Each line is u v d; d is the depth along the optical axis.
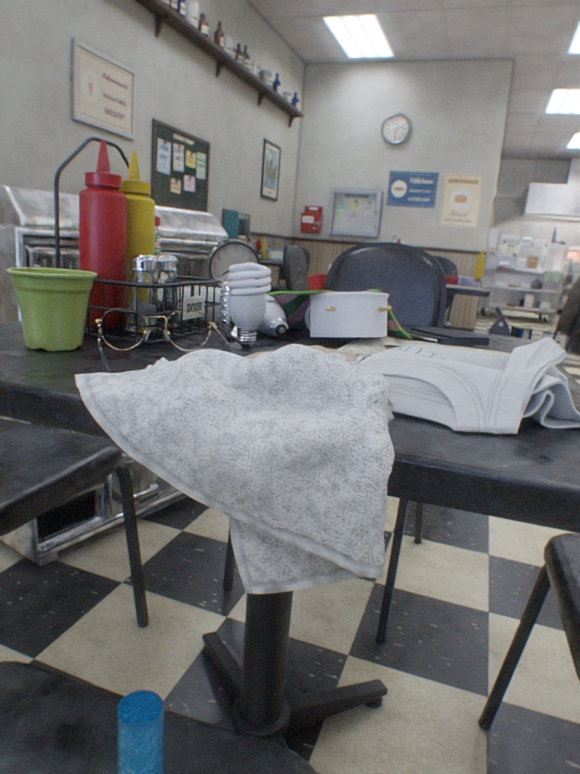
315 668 1.144
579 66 5.879
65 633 1.183
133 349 0.626
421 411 0.439
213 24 4.531
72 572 1.404
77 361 0.546
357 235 6.800
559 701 1.093
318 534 0.363
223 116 4.957
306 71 6.644
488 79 5.982
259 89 5.452
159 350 0.632
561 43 5.322
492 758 0.953
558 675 1.167
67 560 1.454
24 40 2.806
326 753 0.943
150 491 1.667
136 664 1.114
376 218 6.674
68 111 3.190
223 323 0.723
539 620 1.353
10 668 0.501
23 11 2.765
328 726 1.001
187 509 1.794
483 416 0.421
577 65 5.857
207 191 4.874
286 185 6.710
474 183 6.269
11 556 1.448
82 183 3.406
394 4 4.844
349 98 6.542
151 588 1.368
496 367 0.533
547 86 6.650
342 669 1.147
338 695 1.006
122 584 1.374
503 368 0.537
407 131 6.379
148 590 1.359
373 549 0.354
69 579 1.374
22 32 2.785
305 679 1.112
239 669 1.042
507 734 1.006
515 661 0.966
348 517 0.353
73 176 3.322
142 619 1.220
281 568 0.393
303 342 0.765
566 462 0.366
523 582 1.517
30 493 0.855
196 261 1.662
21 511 0.828
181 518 1.732
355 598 1.394
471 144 6.191
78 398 0.429
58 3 2.970
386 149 6.525
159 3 3.583
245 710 0.898
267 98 5.765
